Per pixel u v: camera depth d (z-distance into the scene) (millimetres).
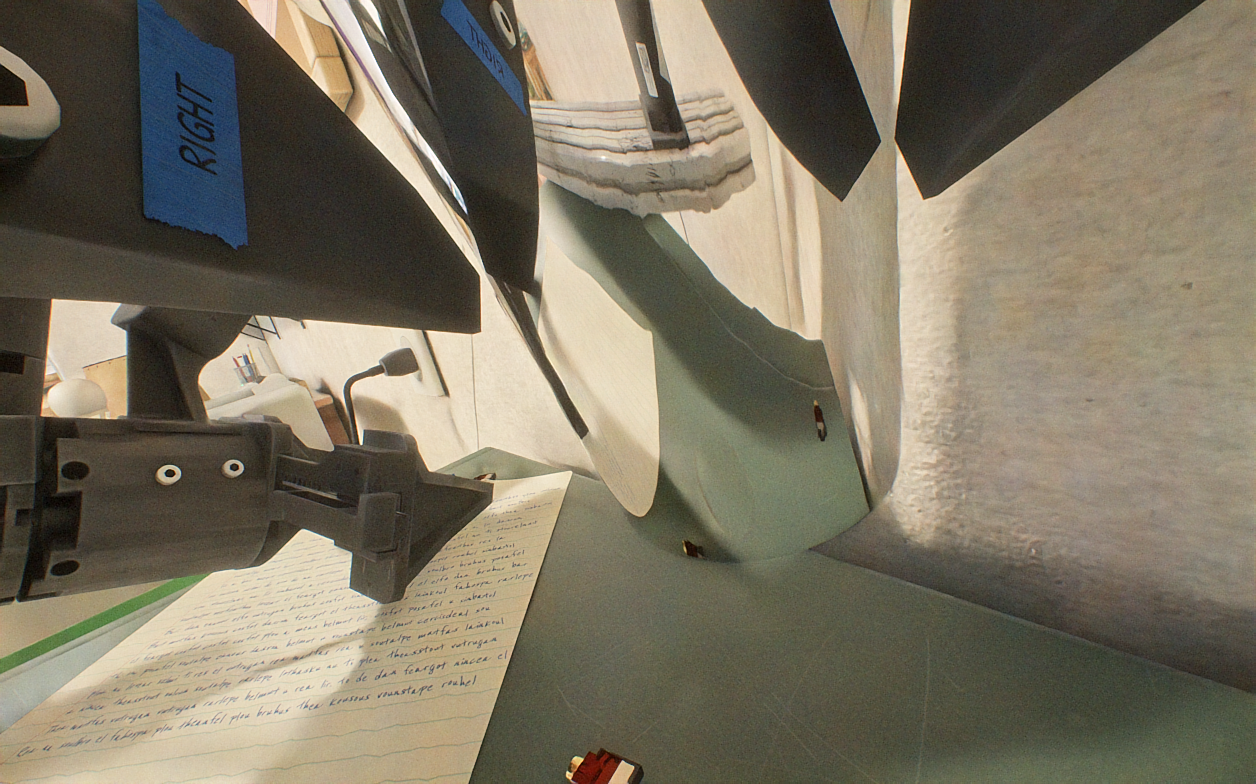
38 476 148
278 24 461
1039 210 123
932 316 150
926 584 185
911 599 140
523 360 369
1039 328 131
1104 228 115
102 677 217
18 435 140
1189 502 122
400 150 395
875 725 111
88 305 1951
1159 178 106
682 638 150
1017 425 144
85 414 727
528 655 160
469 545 238
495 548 229
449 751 133
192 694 187
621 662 147
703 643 146
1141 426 123
